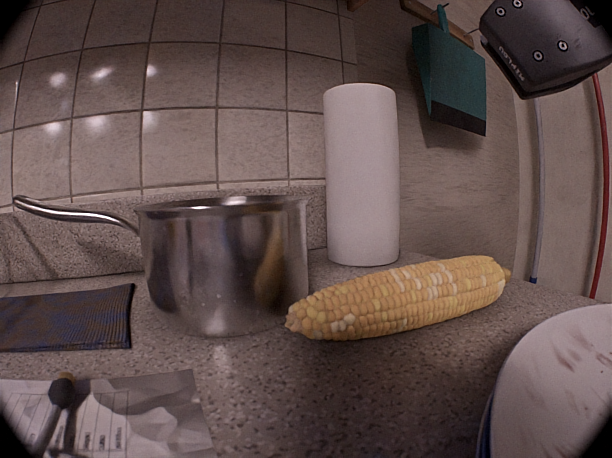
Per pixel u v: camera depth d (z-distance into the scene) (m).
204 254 0.167
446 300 0.165
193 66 0.334
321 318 0.155
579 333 0.091
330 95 0.326
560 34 0.089
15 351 0.106
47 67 0.225
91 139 0.284
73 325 0.161
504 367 0.080
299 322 0.161
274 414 0.108
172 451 0.078
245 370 0.143
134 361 0.138
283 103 0.404
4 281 0.217
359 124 0.311
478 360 0.131
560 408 0.057
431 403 0.106
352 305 0.159
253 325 0.183
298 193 0.412
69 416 0.077
